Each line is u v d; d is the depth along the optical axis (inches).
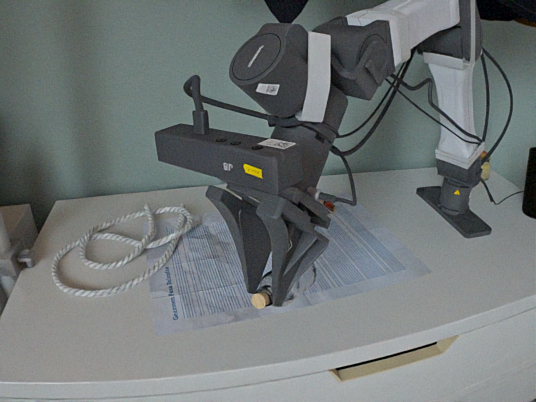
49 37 26.81
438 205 29.44
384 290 21.52
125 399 16.29
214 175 11.00
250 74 11.83
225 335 18.56
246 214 14.19
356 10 31.37
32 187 32.05
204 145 10.80
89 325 18.59
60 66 28.14
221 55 30.96
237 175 10.41
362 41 13.21
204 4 28.71
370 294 21.25
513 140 41.66
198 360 17.06
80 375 15.61
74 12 26.47
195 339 18.25
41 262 23.21
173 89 31.37
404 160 39.38
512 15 24.88
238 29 30.25
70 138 31.05
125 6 27.33
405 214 29.38
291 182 10.17
